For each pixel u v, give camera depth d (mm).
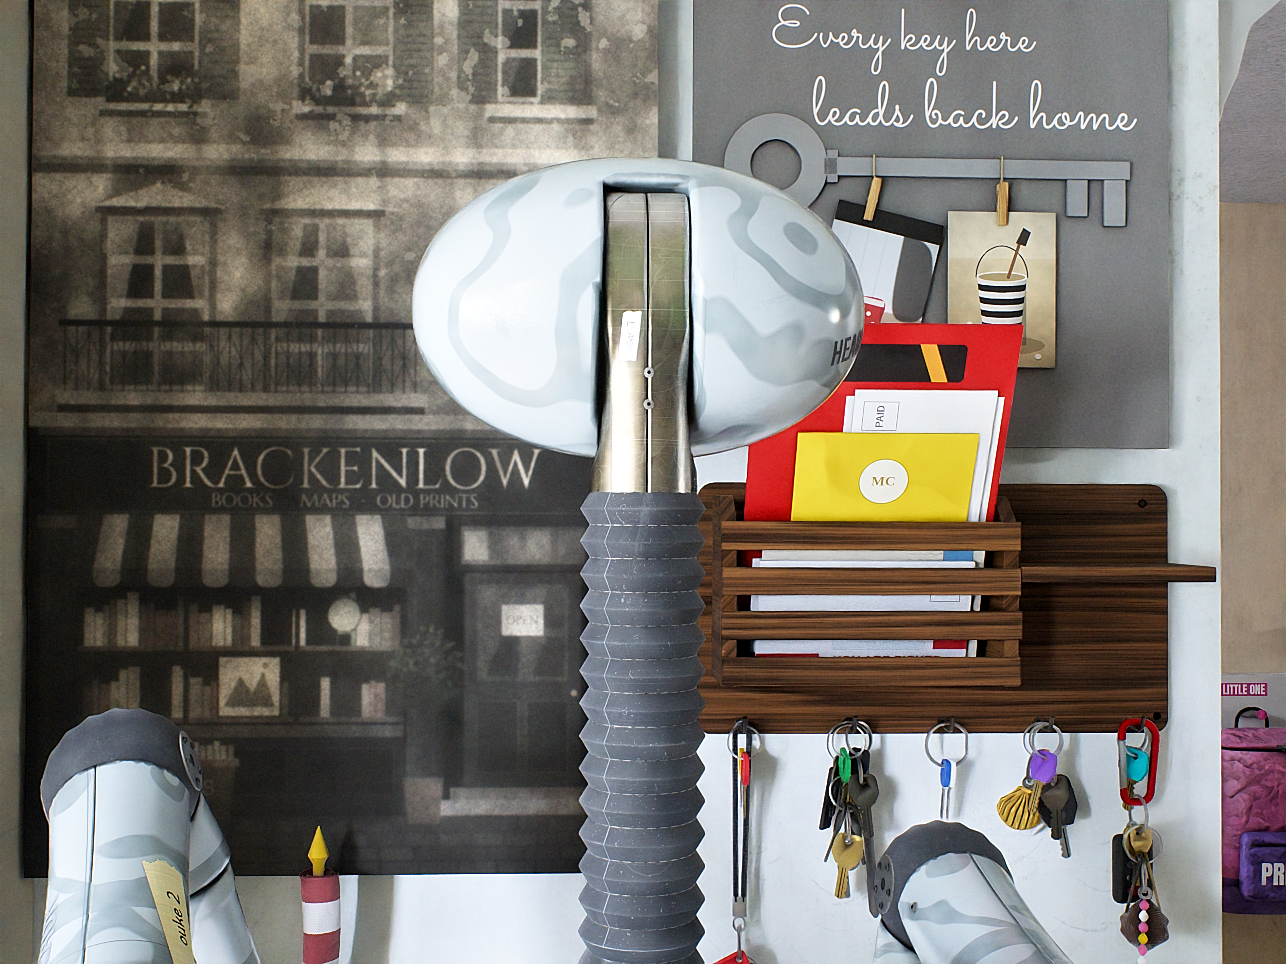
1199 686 1153
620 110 1103
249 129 1088
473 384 487
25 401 1082
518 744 1090
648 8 1105
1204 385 1158
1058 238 1138
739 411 488
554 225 470
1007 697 1132
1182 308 1158
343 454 1088
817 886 1134
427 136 1095
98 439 1079
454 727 1088
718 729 1120
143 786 637
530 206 478
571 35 1102
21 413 1074
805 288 479
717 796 1132
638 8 1105
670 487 475
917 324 988
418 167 1094
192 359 1083
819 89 1131
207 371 1084
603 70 1102
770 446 1026
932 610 1067
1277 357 2617
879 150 1132
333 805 1082
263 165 1088
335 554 1086
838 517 1051
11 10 1052
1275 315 2618
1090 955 1144
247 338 1086
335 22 1093
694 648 480
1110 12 1143
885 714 1127
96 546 1077
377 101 1093
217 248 1086
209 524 1082
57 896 587
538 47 1100
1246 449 2611
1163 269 1142
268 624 1082
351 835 1083
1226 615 2603
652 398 473
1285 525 2612
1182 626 1153
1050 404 1136
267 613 1083
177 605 1079
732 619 1041
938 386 1009
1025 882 1143
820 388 499
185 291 1084
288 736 1082
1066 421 1136
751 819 1133
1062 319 1137
